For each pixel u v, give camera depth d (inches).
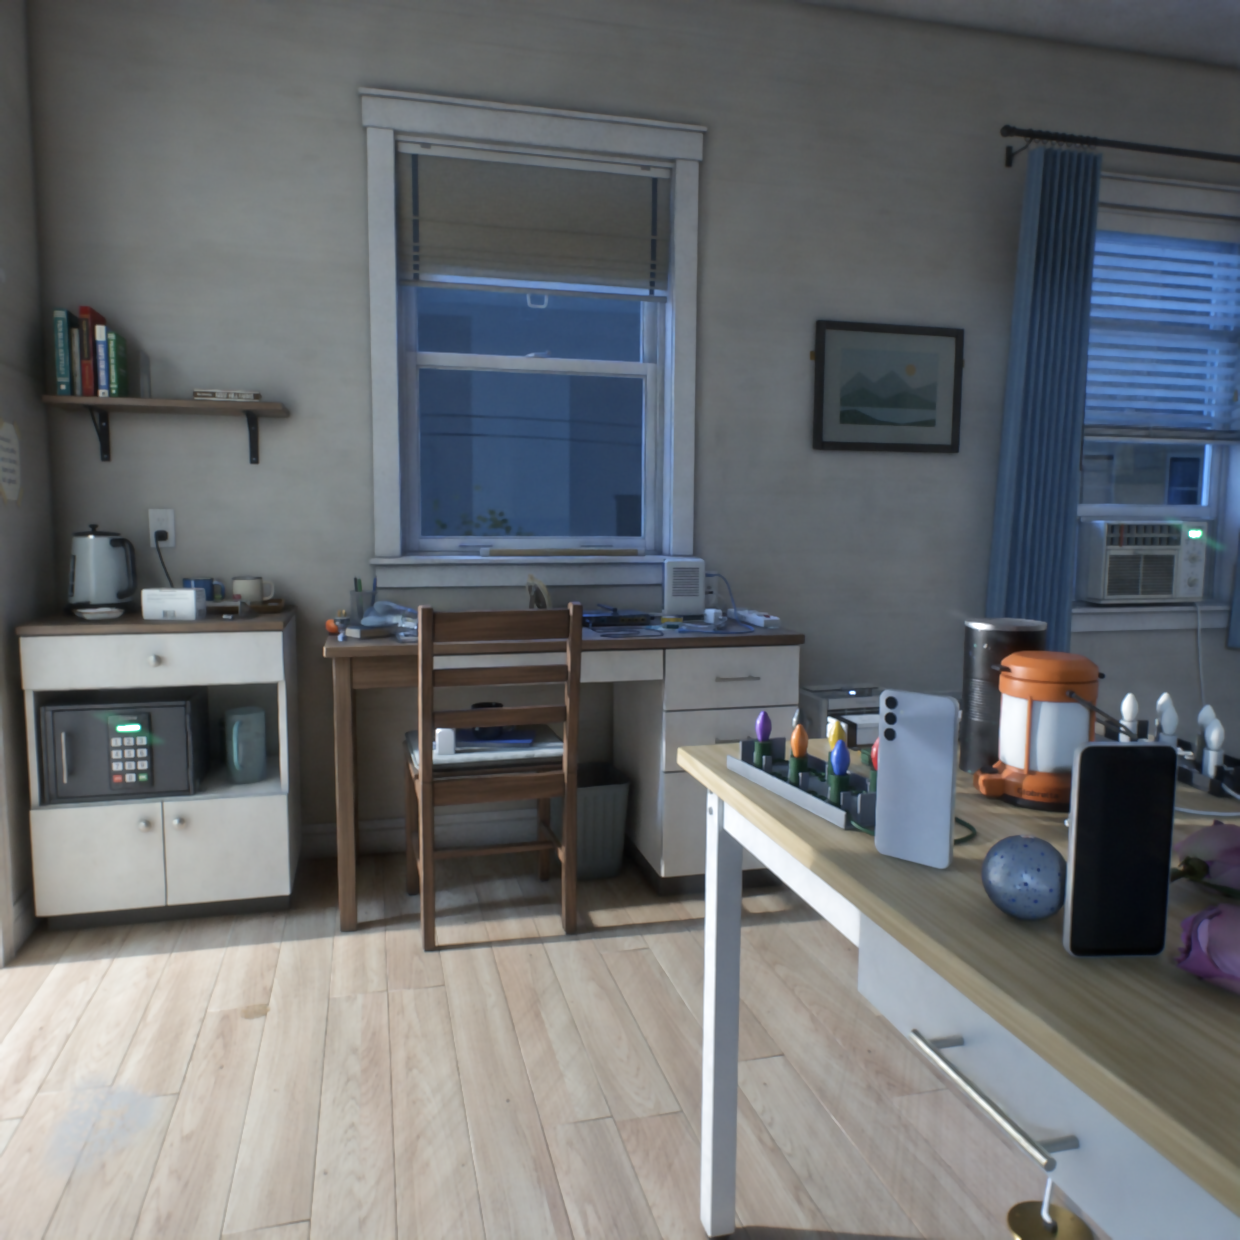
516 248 118.11
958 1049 30.19
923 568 135.97
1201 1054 23.93
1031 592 135.78
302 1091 70.88
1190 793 46.67
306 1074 73.03
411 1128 66.72
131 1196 59.90
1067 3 123.10
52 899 95.27
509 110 114.89
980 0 122.53
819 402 128.54
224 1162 63.09
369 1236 56.71
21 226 99.57
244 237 109.78
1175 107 138.61
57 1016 81.18
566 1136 65.97
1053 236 128.37
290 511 114.03
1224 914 27.04
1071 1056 24.36
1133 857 28.80
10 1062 74.36
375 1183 61.20
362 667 95.73
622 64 118.41
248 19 107.63
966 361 134.36
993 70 130.90
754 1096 70.69
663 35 119.30
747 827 50.00
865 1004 84.07
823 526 131.46
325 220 111.74
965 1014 29.79
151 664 94.39
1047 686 43.26
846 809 42.34
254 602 108.60
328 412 113.96
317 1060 74.91
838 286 128.46
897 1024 33.72
